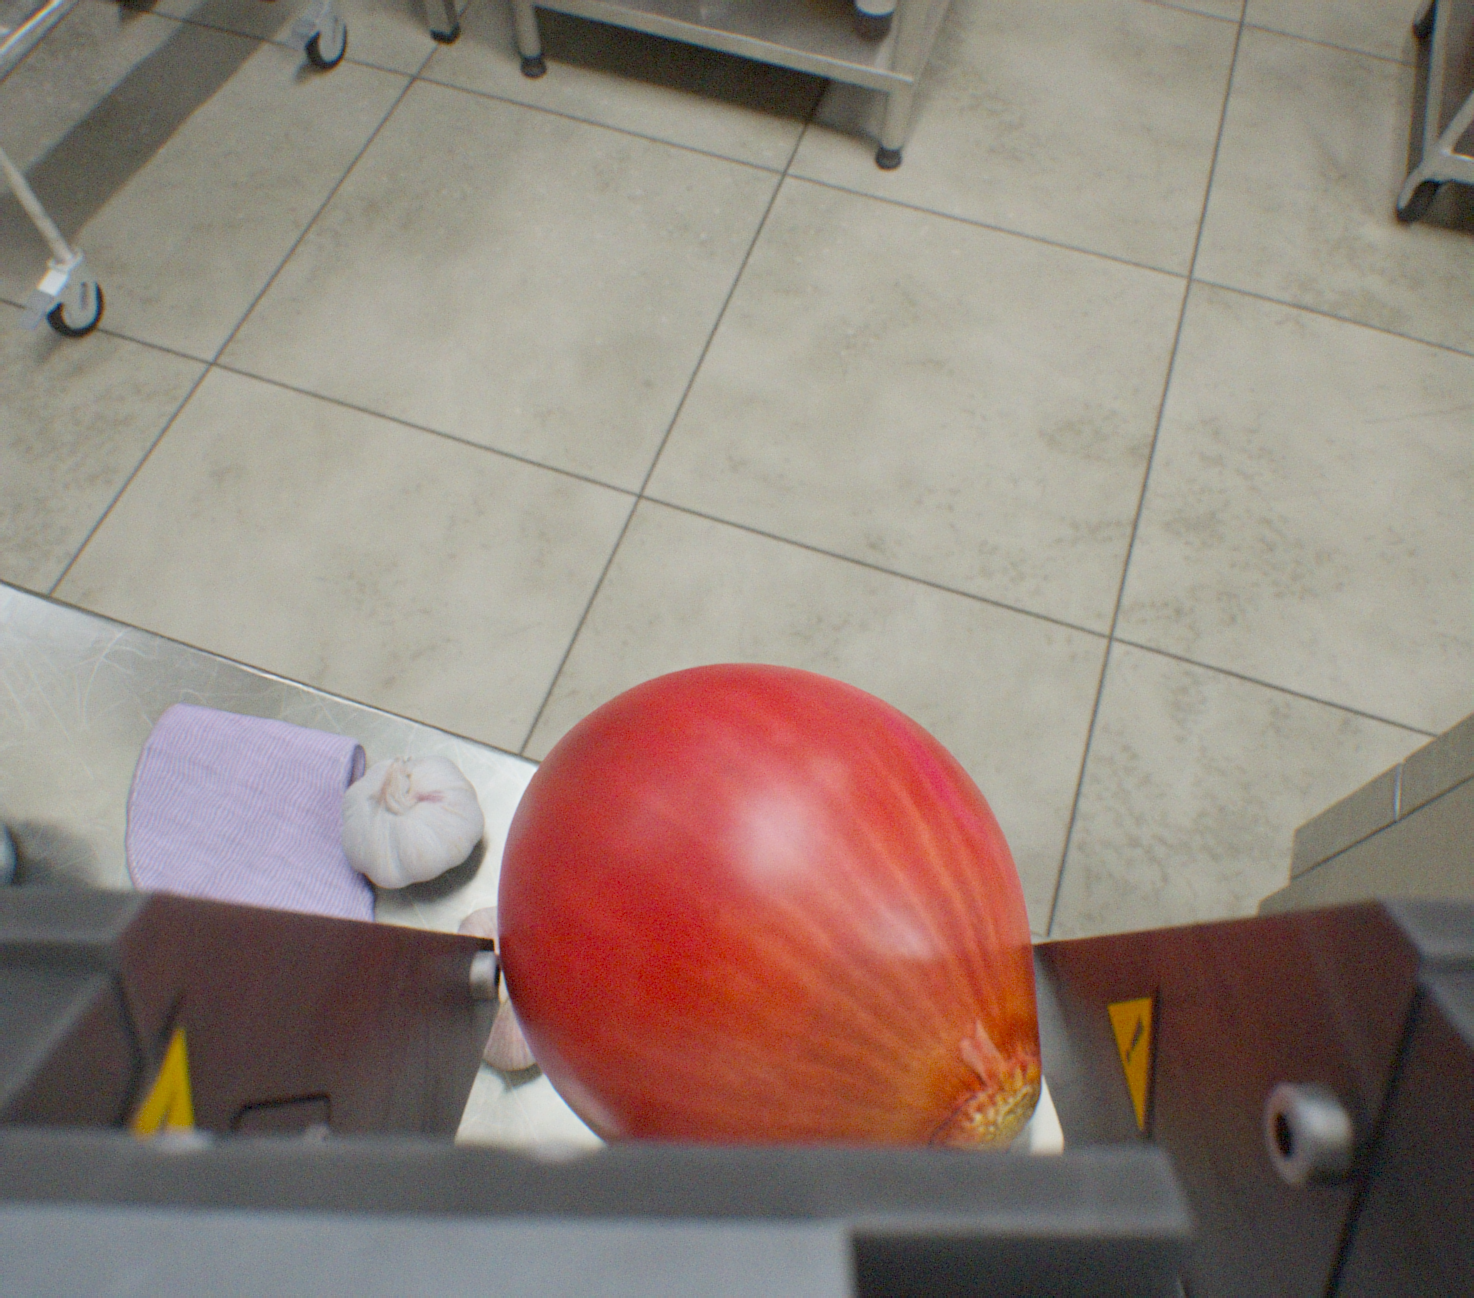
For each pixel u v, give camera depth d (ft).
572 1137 1.299
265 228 5.753
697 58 6.394
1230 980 0.282
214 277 5.600
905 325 5.544
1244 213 5.923
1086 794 4.465
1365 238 5.862
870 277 5.681
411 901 1.417
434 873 1.356
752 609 4.816
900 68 5.494
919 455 5.196
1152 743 4.569
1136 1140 0.352
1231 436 5.268
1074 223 5.868
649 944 0.412
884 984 0.401
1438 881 2.502
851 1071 0.401
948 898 0.420
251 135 6.056
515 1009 0.476
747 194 5.925
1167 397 5.366
